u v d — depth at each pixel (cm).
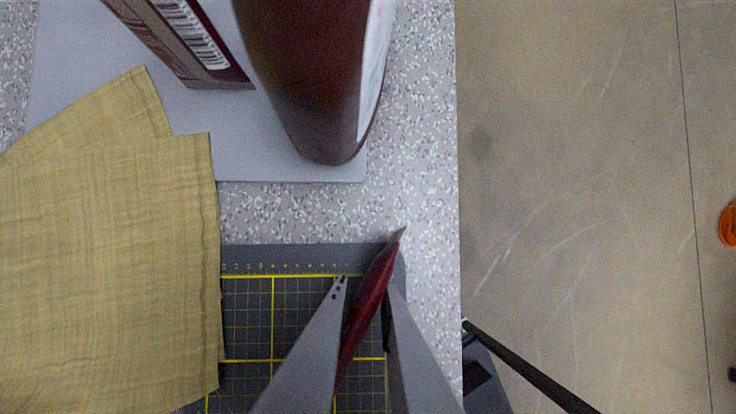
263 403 7.2
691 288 109.3
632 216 111.5
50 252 18.3
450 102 20.2
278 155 19.4
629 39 117.7
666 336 107.8
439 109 20.2
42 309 18.0
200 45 14.6
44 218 18.5
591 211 111.6
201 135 19.2
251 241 19.3
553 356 106.9
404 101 20.2
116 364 17.3
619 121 114.7
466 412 74.6
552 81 116.0
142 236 18.4
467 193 111.9
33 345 17.8
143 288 18.1
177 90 19.7
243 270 18.8
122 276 18.2
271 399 7.4
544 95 115.5
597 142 114.0
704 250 110.6
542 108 115.0
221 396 18.2
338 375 13.0
